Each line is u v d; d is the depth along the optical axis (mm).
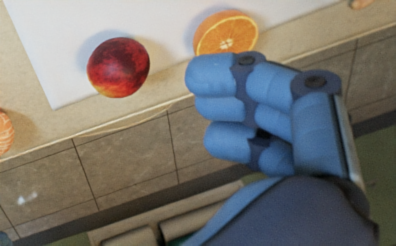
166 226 1913
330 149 120
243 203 108
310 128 128
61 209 1977
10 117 614
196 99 180
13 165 1747
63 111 627
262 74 152
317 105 133
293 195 105
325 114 130
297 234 101
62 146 1736
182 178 2012
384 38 1721
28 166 1767
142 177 1951
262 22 596
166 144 1849
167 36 579
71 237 1915
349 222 105
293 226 101
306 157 122
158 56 597
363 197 111
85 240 1892
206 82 163
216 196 1926
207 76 163
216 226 108
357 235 104
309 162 120
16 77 574
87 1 525
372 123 1991
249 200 108
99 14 539
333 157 118
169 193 2012
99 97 624
